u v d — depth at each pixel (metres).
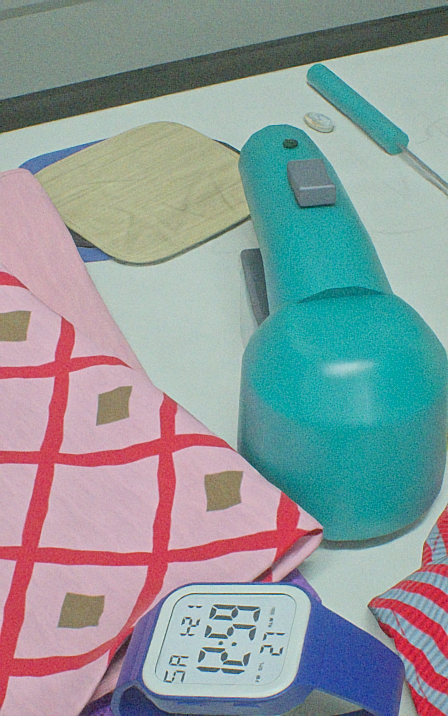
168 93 0.681
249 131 0.602
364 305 0.398
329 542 0.419
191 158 0.577
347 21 0.674
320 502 0.399
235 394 0.471
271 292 0.419
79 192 0.559
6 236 0.497
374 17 0.679
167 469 0.413
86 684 0.351
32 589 0.386
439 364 0.397
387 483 0.396
